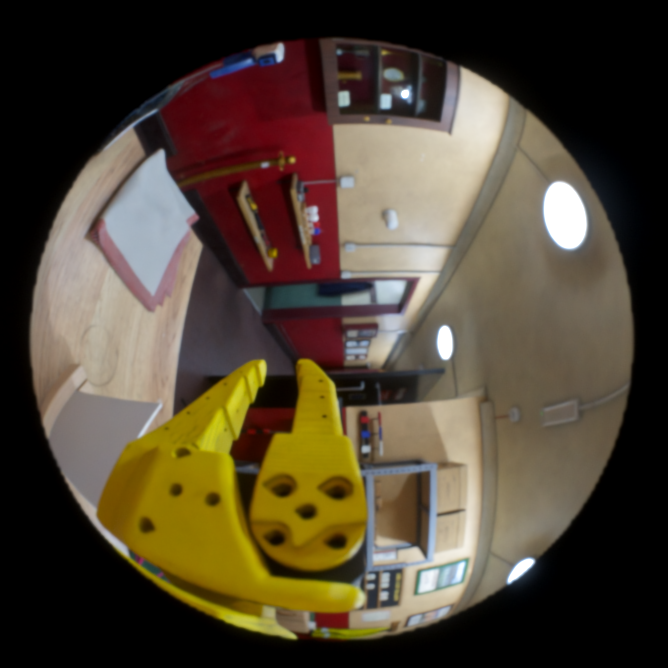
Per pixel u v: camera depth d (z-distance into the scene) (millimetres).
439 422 1902
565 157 568
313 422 76
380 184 1644
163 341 388
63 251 153
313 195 1745
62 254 152
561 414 970
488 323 1920
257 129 1177
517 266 1436
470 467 1754
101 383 238
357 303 3894
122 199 228
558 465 937
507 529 1252
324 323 4003
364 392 2413
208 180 1497
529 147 897
